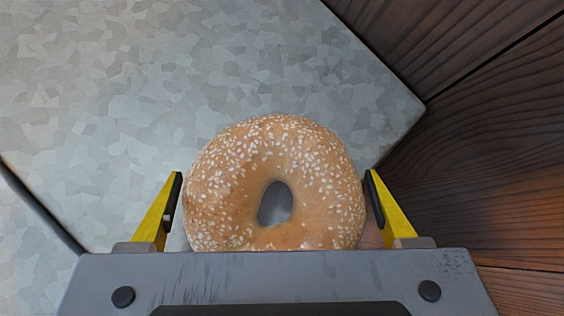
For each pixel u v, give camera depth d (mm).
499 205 272
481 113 222
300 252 111
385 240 151
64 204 195
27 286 184
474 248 345
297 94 231
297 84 233
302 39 240
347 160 161
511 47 180
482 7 174
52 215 196
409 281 104
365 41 253
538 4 155
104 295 99
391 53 242
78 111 205
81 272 104
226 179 155
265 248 159
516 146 220
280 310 83
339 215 157
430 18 201
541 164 216
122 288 99
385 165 358
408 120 242
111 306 97
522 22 165
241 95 225
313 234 158
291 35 239
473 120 231
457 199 308
